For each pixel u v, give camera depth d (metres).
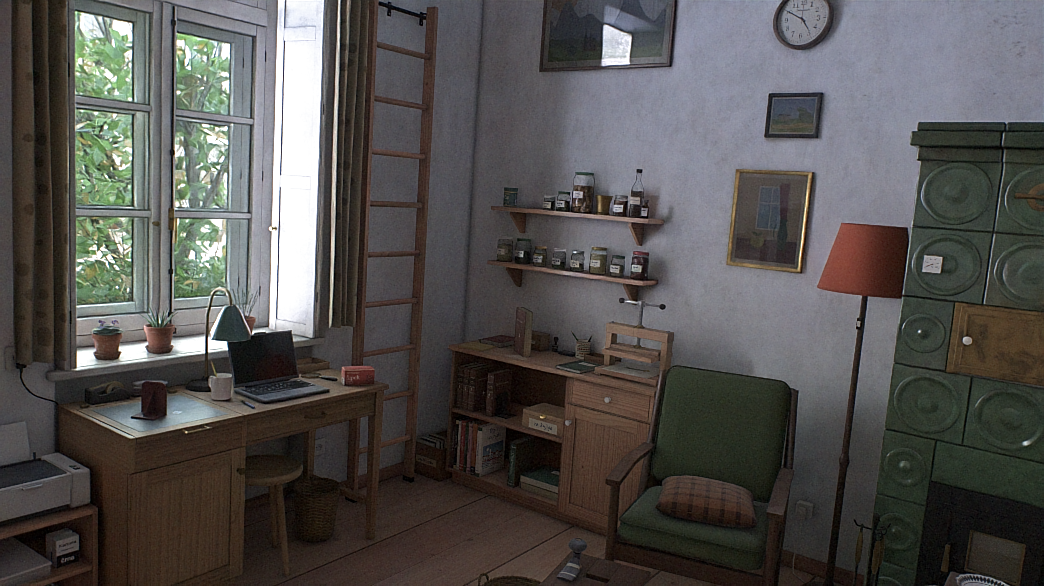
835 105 3.488
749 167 3.736
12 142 2.667
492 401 4.304
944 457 2.731
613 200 4.186
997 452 2.636
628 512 3.124
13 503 2.598
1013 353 2.579
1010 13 3.079
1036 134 2.484
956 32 3.193
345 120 3.777
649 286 4.092
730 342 3.849
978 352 2.639
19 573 2.641
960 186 2.646
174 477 2.838
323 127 3.757
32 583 2.660
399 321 4.413
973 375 2.679
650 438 3.600
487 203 4.696
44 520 2.666
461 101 4.581
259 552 3.515
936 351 2.724
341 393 3.426
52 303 2.787
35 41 2.683
